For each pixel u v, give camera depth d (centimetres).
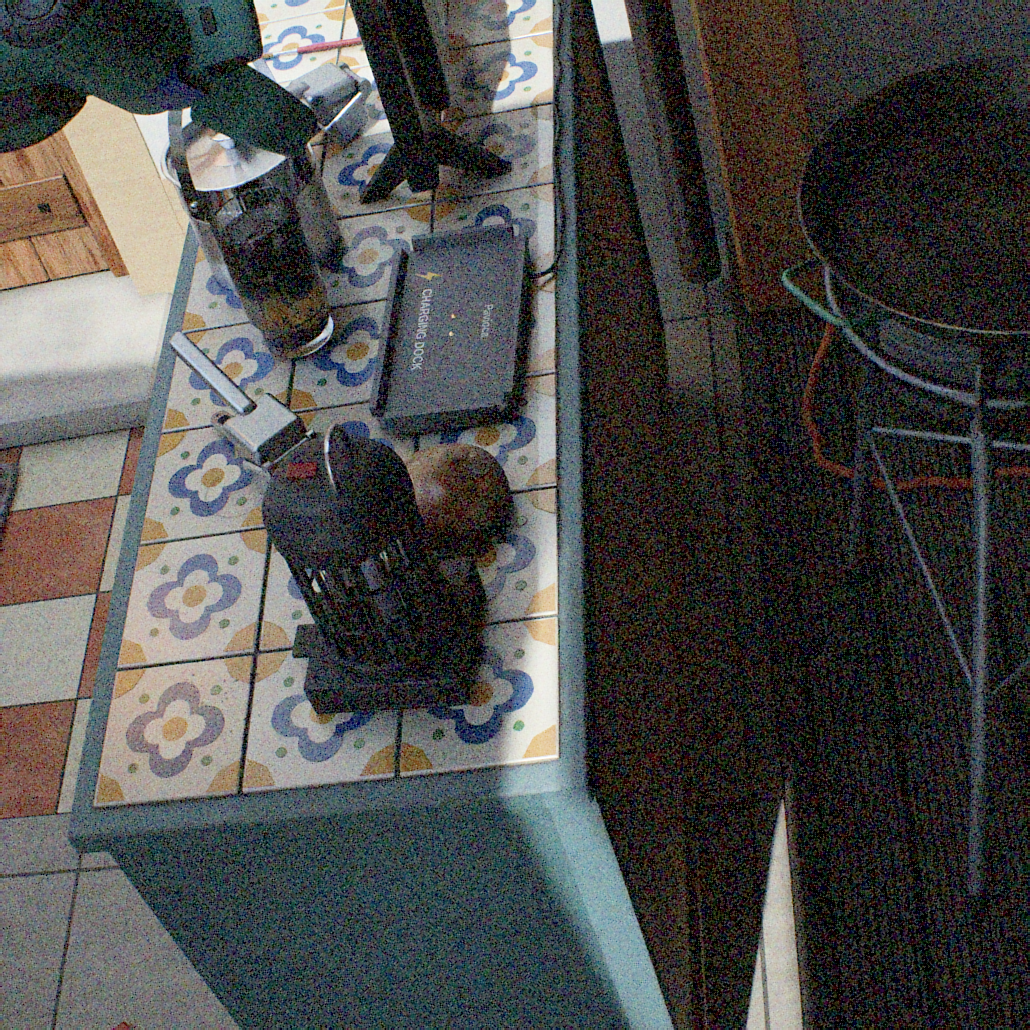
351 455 133.1
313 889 149.3
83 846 143.2
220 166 175.1
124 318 308.1
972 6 267.1
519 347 166.5
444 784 138.5
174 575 158.7
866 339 172.0
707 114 283.3
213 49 127.0
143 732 147.6
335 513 130.2
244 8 127.3
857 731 230.7
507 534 153.6
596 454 178.4
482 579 150.8
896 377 168.7
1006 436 257.9
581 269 177.2
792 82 252.5
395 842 143.7
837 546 251.4
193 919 153.5
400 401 165.1
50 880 241.7
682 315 289.0
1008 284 165.7
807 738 231.7
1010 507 249.2
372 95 201.7
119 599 158.8
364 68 206.0
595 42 235.4
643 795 178.3
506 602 148.7
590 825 141.5
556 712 140.3
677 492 264.4
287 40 213.8
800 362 276.6
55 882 241.3
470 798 137.3
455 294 173.4
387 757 140.8
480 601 149.3
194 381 175.4
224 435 169.4
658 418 254.8
